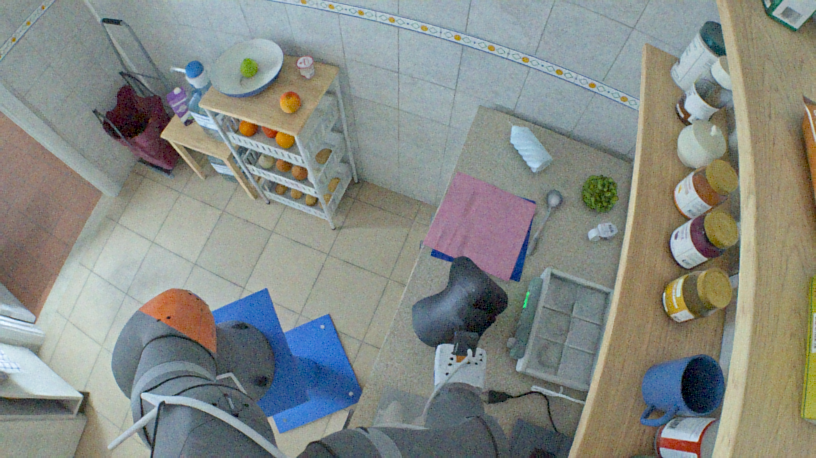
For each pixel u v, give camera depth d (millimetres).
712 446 374
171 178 2130
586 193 1085
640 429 481
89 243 1993
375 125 1616
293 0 1107
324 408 1723
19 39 1153
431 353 966
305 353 1810
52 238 2000
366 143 1776
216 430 303
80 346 1779
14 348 1537
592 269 1044
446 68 1173
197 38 1447
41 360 1734
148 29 1482
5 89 1178
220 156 1664
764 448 221
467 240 1065
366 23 1112
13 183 2145
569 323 945
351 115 1612
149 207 2078
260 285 1933
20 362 1448
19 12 1099
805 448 218
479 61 1094
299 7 1131
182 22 1371
